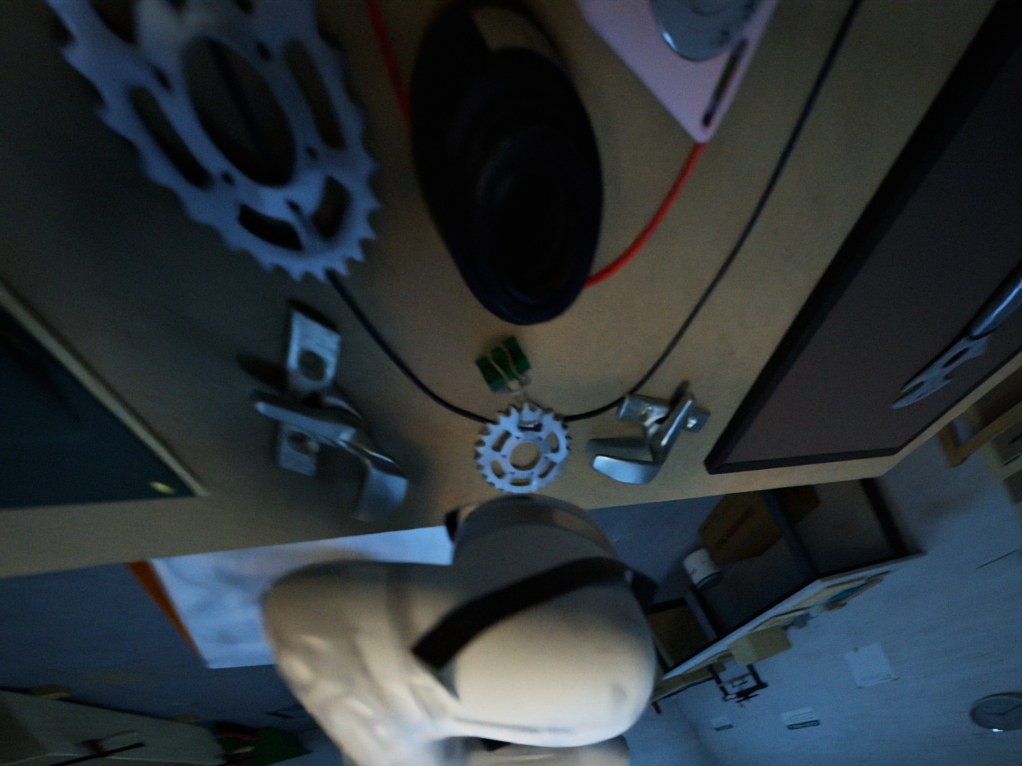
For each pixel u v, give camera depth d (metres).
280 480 0.207
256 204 0.116
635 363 0.216
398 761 0.131
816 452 0.361
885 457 0.444
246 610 0.405
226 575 0.349
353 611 0.092
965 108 0.151
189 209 0.112
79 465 0.157
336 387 0.174
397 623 0.094
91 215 0.110
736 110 0.136
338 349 0.161
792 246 0.186
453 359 0.180
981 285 0.240
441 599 0.096
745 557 1.990
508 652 0.096
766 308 0.212
